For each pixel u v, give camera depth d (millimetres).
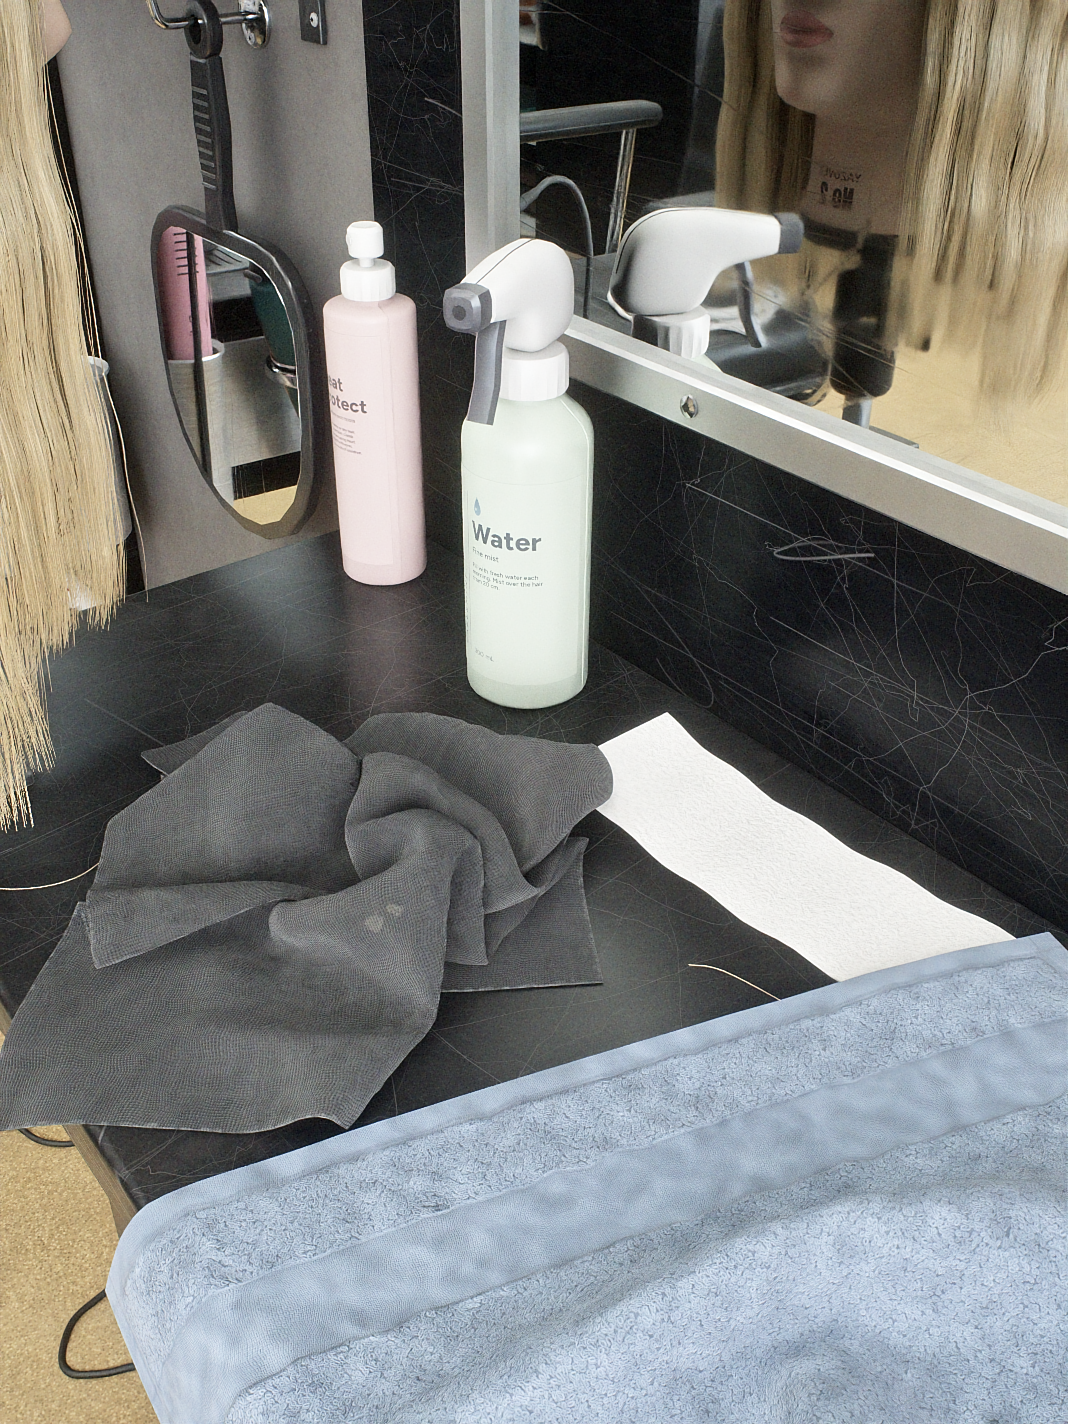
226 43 846
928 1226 392
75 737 645
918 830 585
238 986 500
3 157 434
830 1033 488
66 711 662
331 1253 414
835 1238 390
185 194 956
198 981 507
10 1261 1391
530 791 553
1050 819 529
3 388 467
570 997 508
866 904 546
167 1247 418
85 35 995
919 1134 452
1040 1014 494
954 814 566
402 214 730
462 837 503
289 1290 403
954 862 575
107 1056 482
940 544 526
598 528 688
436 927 486
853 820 595
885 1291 394
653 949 529
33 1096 473
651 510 652
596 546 694
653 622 679
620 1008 504
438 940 486
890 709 575
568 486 607
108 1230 1421
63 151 1077
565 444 597
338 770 563
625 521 670
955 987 503
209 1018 487
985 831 556
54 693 675
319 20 755
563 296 586
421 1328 395
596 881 562
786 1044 484
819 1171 440
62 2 1006
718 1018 494
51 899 551
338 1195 432
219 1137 455
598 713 663
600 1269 409
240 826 558
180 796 581
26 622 496
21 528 483
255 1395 380
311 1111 448
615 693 677
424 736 609
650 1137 451
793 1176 438
